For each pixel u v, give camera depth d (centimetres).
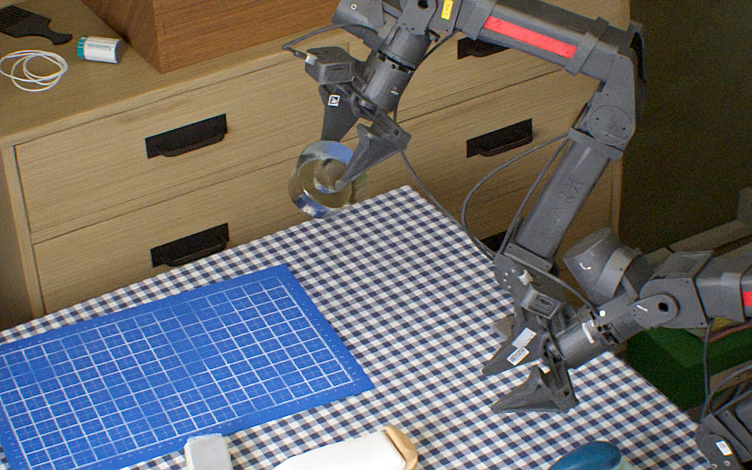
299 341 216.3
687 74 349.5
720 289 170.4
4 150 223.4
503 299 222.3
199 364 213.2
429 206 241.6
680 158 361.0
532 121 270.6
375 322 219.4
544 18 188.3
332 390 207.8
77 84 232.8
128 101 228.9
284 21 240.6
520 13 188.2
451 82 257.8
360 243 234.6
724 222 379.1
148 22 231.6
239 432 202.3
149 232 242.3
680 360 307.7
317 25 244.0
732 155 369.4
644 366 319.9
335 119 203.3
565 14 190.0
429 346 214.7
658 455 195.6
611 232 179.5
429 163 263.6
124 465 197.9
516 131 269.6
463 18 190.4
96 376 212.1
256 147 244.8
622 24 270.2
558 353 182.9
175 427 203.2
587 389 206.1
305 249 234.0
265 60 237.3
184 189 241.8
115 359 214.8
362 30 195.1
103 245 239.3
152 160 236.5
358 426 202.3
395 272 228.5
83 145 229.5
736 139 367.5
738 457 179.1
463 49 255.7
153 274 246.4
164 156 234.1
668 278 173.1
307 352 214.3
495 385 207.6
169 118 234.6
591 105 189.5
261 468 196.8
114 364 214.0
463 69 257.8
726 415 177.7
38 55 240.1
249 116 241.5
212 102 237.0
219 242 247.9
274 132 245.1
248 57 237.1
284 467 189.6
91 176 232.6
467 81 259.4
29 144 225.0
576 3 263.1
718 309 171.8
